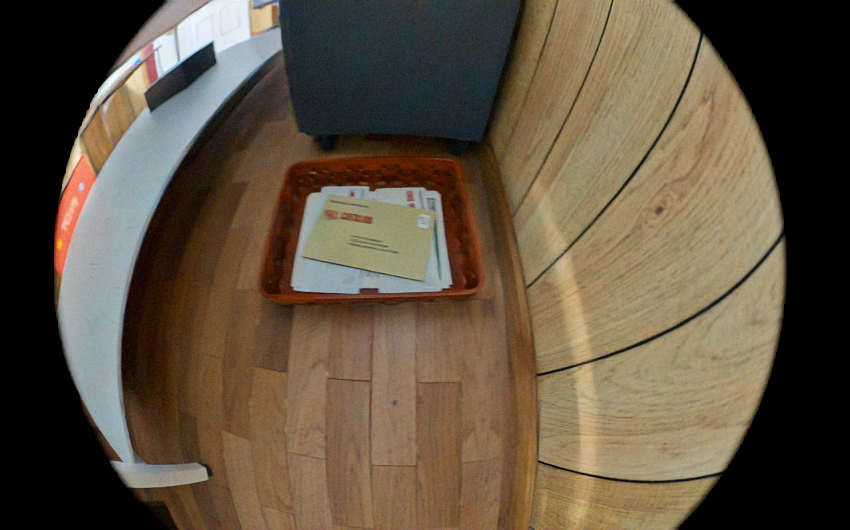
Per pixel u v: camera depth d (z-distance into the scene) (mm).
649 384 135
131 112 784
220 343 374
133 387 253
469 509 289
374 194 543
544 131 326
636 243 174
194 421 288
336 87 427
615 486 117
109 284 162
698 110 62
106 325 133
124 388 232
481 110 486
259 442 307
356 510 275
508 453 342
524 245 412
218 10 950
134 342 311
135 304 355
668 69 73
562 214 300
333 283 445
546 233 342
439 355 414
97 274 156
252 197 527
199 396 317
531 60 318
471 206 560
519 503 259
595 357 221
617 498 103
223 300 412
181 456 229
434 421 365
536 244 371
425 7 278
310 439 329
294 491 274
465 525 271
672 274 129
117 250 190
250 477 267
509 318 431
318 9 255
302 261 460
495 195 517
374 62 384
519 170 425
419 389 387
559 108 276
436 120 515
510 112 441
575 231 273
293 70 371
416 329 433
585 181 247
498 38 327
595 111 204
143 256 418
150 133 351
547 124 314
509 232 455
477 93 448
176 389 306
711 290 84
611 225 209
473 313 452
